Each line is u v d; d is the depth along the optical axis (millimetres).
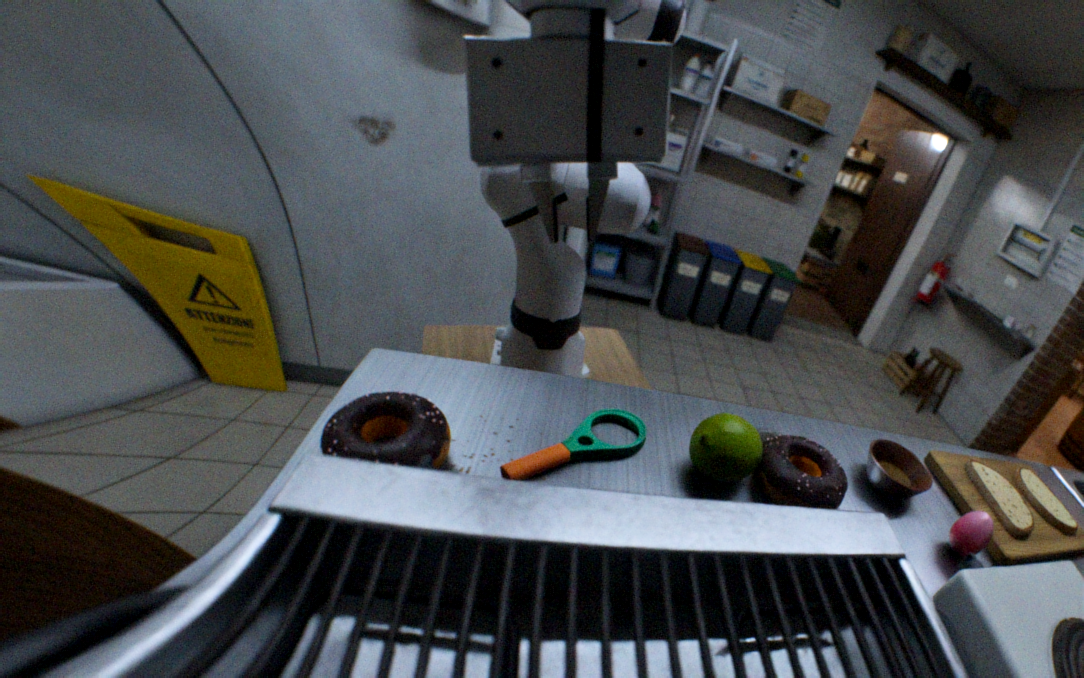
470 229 1203
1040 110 2373
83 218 914
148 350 1046
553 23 190
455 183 1095
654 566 240
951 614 347
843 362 3425
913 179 3486
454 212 1152
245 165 898
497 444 357
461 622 164
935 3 2002
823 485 405
